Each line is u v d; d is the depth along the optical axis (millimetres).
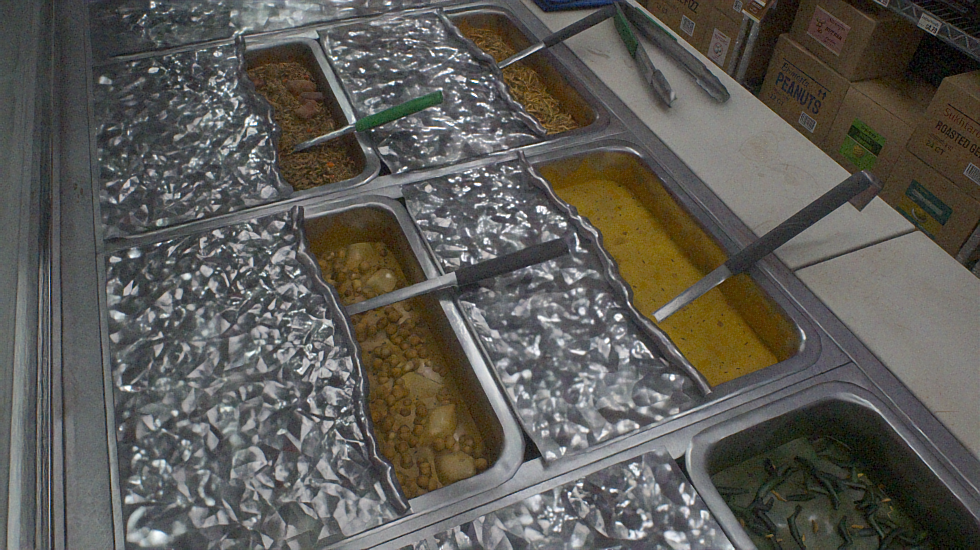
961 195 1639
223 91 781
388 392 557
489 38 939
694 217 664
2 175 675
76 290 575
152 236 622
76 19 901
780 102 2147
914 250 644
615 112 788
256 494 453
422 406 547
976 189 1603
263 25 896
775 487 508
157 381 508
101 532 435
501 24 952
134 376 511
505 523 443
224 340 536
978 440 503
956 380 541
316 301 568
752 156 738
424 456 521
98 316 557
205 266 588
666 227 707
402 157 706
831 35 1920
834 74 1935
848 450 540
